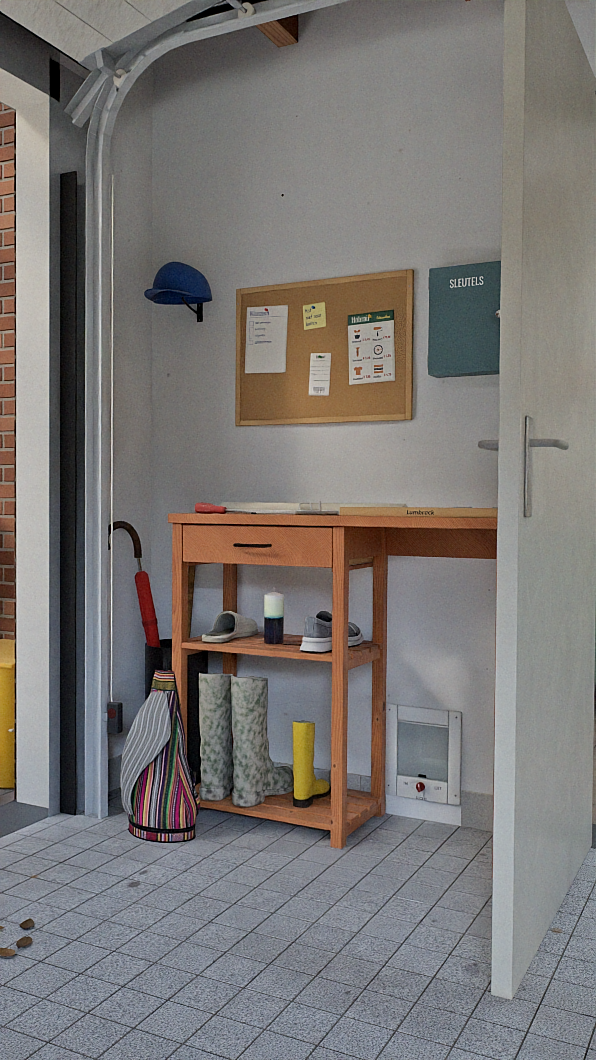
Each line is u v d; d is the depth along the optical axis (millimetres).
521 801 1761
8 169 3413
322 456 2856
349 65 2789
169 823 2519
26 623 2836
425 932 2011
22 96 2720
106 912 2098
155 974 1823
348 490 2819
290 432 2905
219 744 2696
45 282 2774
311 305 2850
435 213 2676
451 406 2667
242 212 2967
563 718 2117
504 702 1718
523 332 1704
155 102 3111
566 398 2078
